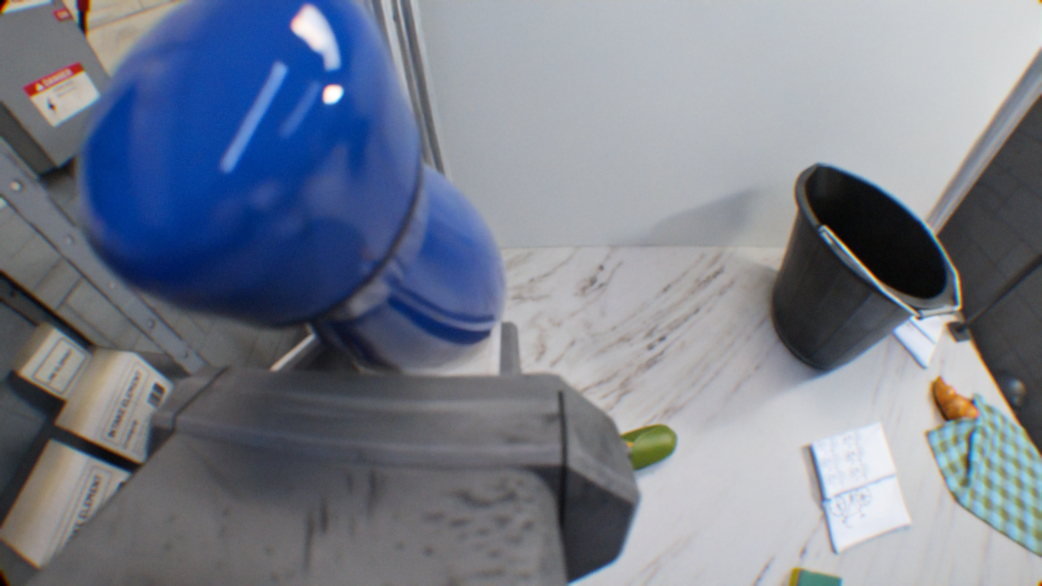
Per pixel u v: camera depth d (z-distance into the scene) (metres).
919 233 0.435
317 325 0.067
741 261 0.751
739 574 0.380
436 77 0.527
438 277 0.076
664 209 0.717
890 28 0.349
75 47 0.313
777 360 0.594
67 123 0.333
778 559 0.381
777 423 0.520
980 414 0.401
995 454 0.364
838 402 0.520
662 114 0.563
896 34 0.353
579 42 0.480
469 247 0.089
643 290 0.719
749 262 0.748
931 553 0.310
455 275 0.083
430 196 0.070
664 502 0.471
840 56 0.414
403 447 0.057
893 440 0.448
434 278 0.075
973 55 0.328
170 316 0.703
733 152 0.602
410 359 0.095
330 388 0.071
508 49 0.493
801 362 0.584
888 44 0.370
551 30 0.467
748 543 0.408
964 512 0.329
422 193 0.062
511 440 0.059
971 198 1.145
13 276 0.307
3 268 0.290
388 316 0.070
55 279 0.385
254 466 0.051
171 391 0.385
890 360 0.550
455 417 0.065
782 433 0.508
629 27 0.454
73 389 0.294
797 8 0.375
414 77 0.500
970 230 1.176
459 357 0.121
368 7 0.284
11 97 0.239
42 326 0.275
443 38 0.476
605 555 0.069
